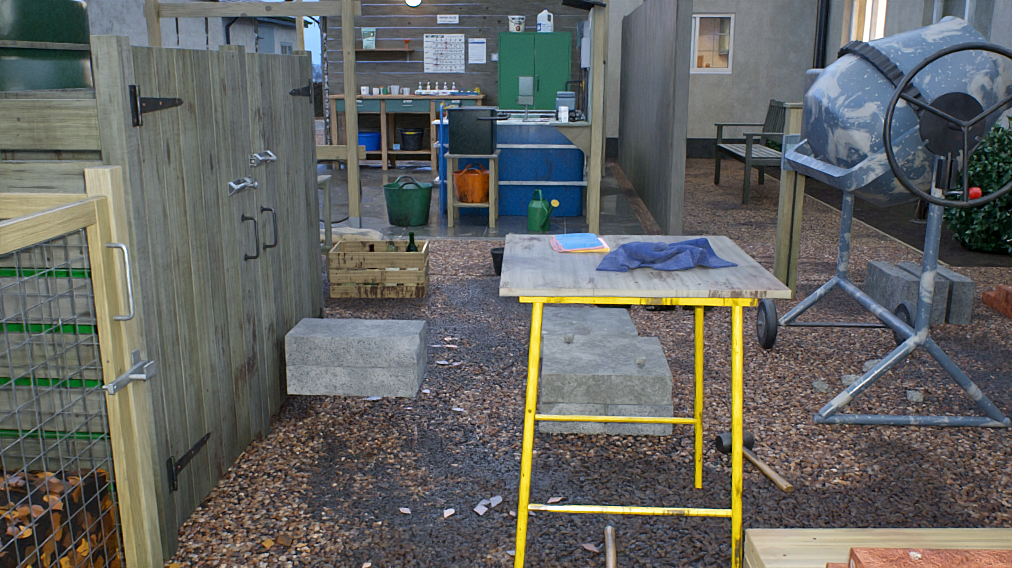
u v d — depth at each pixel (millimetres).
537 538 2213
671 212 5979
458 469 2591
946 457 2671
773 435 2843
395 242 4816
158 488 2055
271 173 2824
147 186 1962
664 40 6278
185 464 2184
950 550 1123
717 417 2985
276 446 2749
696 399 2404
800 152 3489
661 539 2205
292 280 3074
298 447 2740
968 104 2623
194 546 2167
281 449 2729
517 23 10181
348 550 2150
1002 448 2734
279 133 2898
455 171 6805
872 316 4219
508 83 10251
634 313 4268
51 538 1518
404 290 4552
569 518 2309
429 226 6653
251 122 2629
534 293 1774
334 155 6222
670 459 2660
